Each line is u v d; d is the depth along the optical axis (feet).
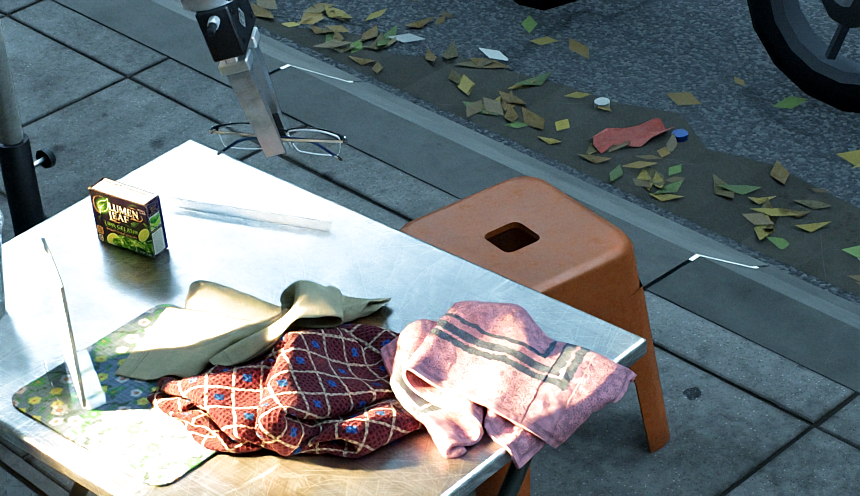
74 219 8.171
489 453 6.799
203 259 7.873
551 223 9.266
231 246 7.936
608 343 7.260
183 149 8.571
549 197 9.440
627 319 9.198
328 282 7.689
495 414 6.881
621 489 9.384
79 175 12.004
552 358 7.072
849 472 9.385
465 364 7.011
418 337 7.086
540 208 9.373
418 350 7.005
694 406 9.851
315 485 6.722
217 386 6.961
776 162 12.304
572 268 8.952
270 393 6.828
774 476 9.395
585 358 7.077
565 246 9.104
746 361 10.116
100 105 12.681
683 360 10.183
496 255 9.085
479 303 7.241
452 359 7.016
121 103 12.685
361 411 6.991
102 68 13.076
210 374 7.017
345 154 12.006
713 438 9.643
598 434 9.722
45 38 13.467
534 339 7.140
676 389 9.969
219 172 8.399
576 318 7.397
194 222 8.096
